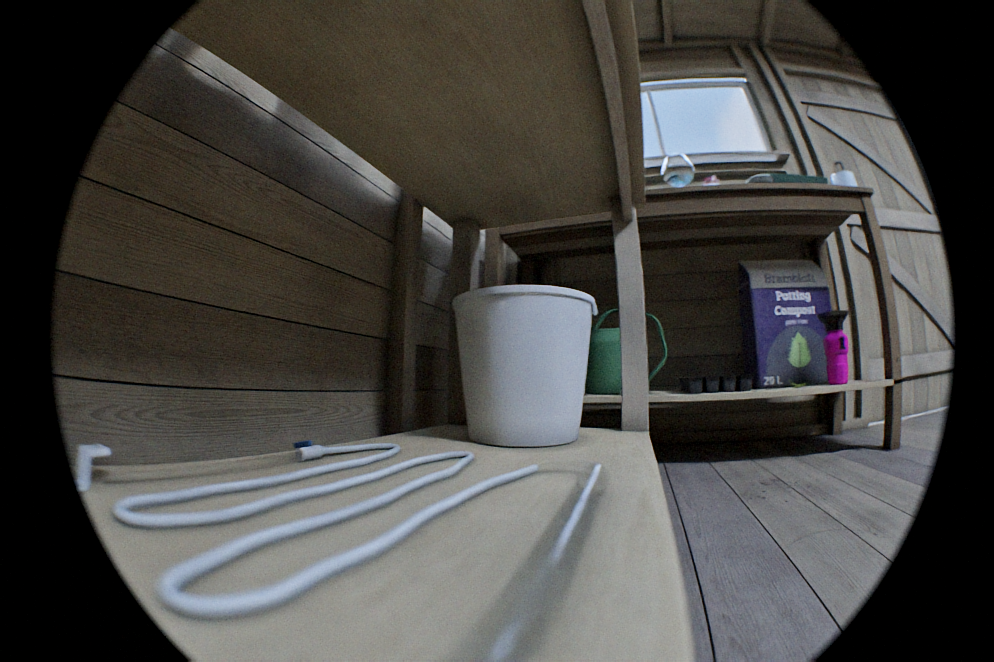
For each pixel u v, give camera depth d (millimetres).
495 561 190
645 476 368
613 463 442
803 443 972
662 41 1510
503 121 564
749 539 415
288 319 551
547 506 290
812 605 209
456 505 285
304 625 107
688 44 1468
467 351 628
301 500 265
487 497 316
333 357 648
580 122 559
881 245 678
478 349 604
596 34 304
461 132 594
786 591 256
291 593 122
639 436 653
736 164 1319
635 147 617
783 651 164
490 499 310
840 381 744
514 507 288
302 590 130
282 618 107
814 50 1132
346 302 687
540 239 1358
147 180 295
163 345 339
